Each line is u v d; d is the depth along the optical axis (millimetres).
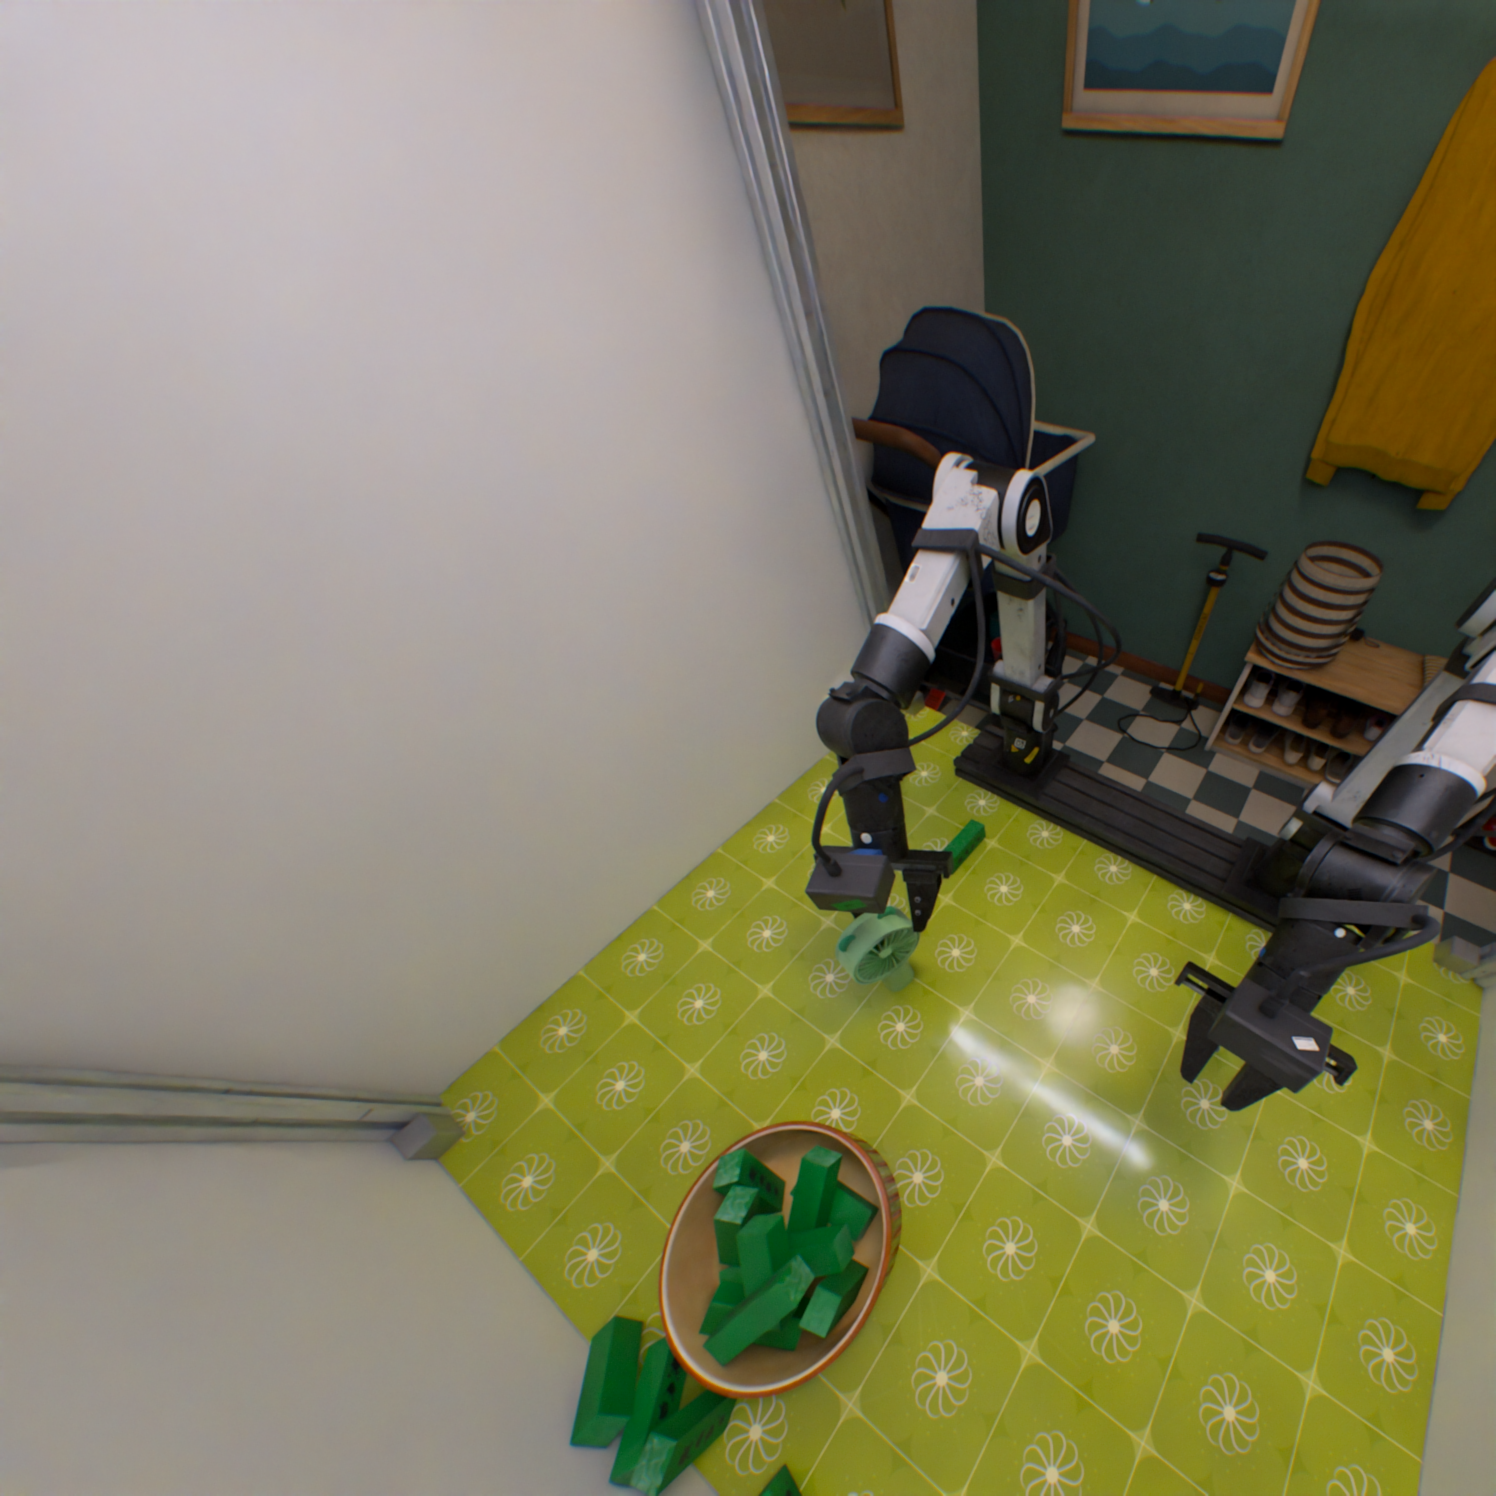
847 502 610
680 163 367
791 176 401
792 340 487
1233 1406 434
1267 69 919
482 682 423
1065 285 1323
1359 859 310
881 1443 419
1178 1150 545
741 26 335
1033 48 1041
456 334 321
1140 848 711
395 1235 419
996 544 397
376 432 314
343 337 287
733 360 461
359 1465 280
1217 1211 514
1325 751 1849
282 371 276
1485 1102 554
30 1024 307
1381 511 1348
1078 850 757
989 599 1997
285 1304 325
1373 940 309
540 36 290
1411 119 887
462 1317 395
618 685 519
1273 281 1129
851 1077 581
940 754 861
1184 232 1140
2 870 275
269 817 354
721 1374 385
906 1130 552
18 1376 229
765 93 366
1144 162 1089
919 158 1092
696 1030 606
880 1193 446
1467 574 1352
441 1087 559
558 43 297
